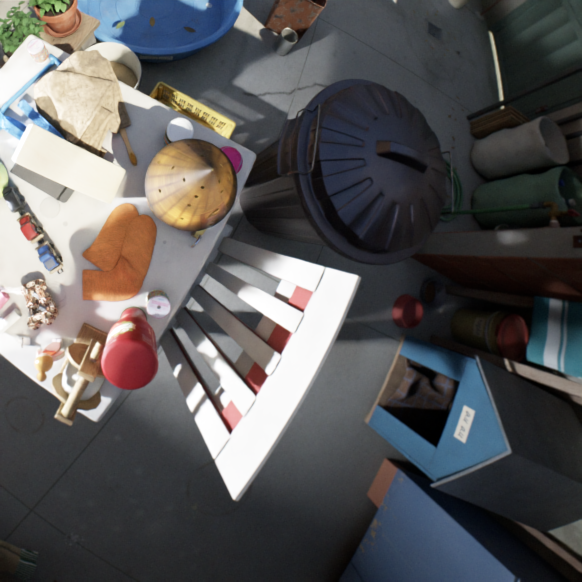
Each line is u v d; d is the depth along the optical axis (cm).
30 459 69.3
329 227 55.0
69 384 35.0
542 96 90.3
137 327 35.3
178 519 53.8
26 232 52.4
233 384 30.2
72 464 68.6
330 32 156.5
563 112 74.7
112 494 61.2
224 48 155.8
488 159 96.7
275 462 62.2
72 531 52.4
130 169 62.1
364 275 95.3
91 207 58.8
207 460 66.6
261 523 48.9
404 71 140.2
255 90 143.1
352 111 60.8
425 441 39.8
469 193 101.3
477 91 127.6
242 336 36.8
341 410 68.5
